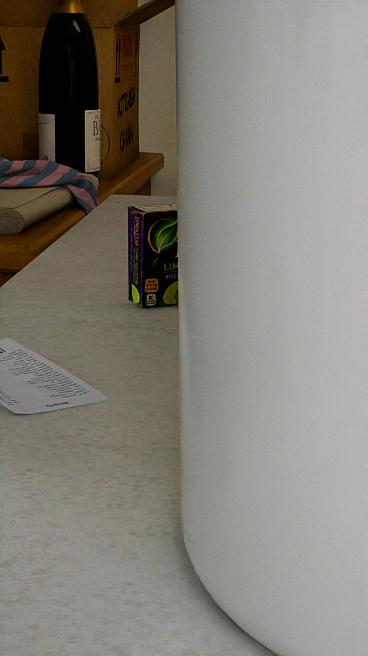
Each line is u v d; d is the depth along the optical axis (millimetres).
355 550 344
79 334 798
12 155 1837
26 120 1822
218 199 366
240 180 353
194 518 416
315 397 343
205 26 361
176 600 433
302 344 342
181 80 391
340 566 349
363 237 320
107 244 1122
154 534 489
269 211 343
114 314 854
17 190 1473
